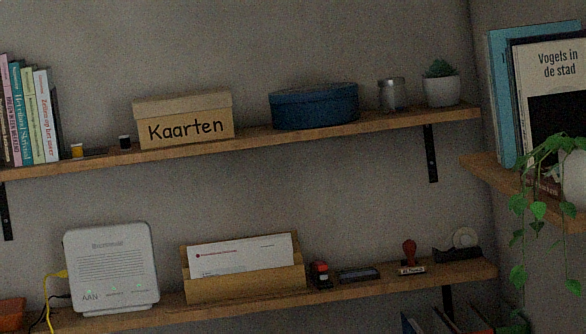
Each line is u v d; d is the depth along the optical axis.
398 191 3.495
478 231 3.521
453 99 3.335
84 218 3.444
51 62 3.397
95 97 3.414
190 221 3.464
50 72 3.328
